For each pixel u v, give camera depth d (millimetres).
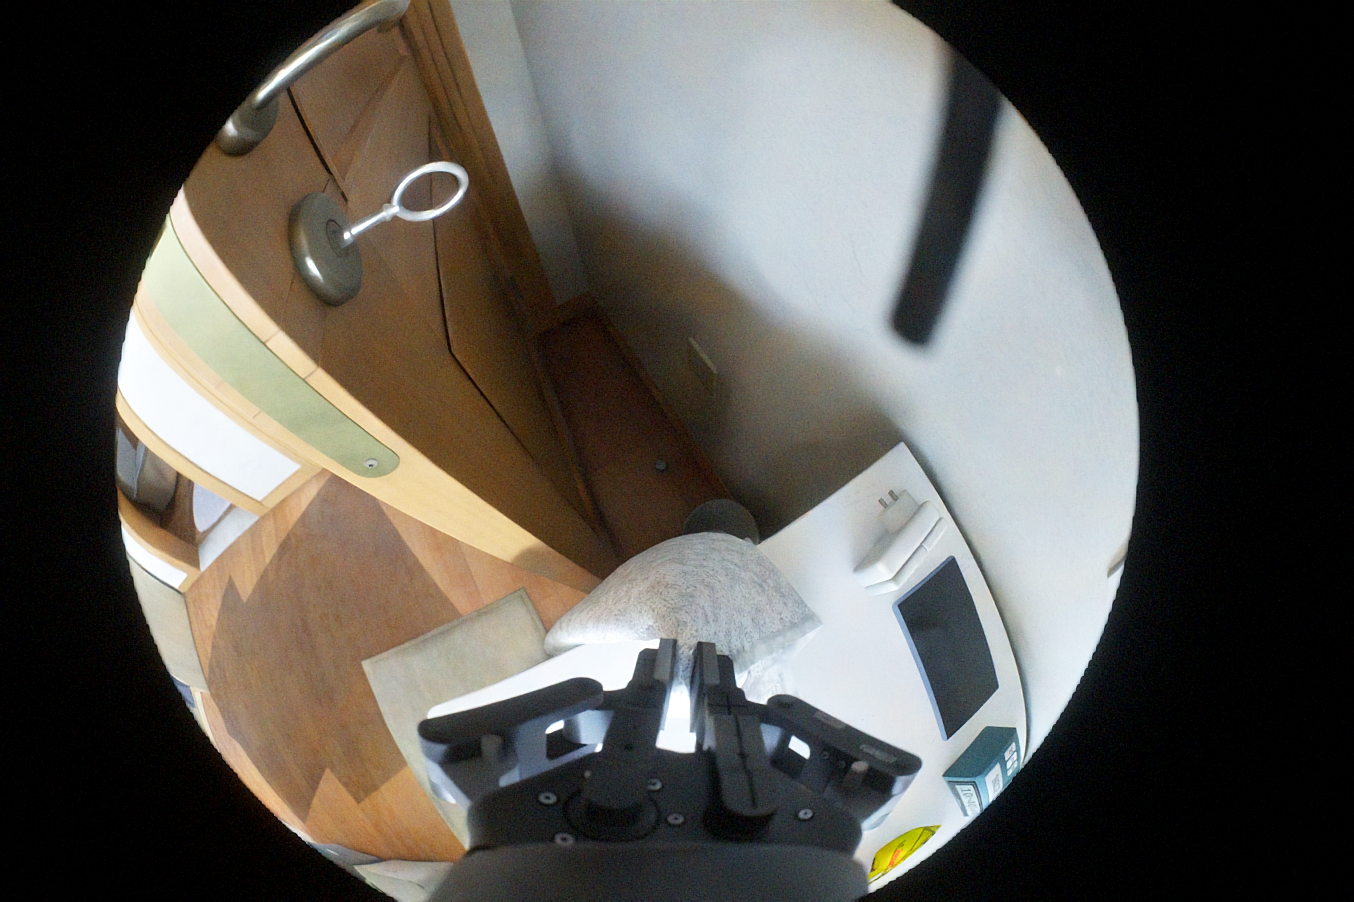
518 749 91
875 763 70
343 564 1135
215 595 1124
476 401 315
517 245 1049
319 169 127
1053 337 142
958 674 228
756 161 328
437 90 582
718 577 222
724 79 278
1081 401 131
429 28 423
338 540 1170
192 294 60
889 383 333
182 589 1113
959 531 286
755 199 368
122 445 834
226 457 957
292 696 950
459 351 348
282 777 768
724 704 109
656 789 72
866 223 259
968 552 276
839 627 275
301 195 111
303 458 1192
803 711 102
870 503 308
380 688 965
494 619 1031
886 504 288
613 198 709
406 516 1177
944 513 294
